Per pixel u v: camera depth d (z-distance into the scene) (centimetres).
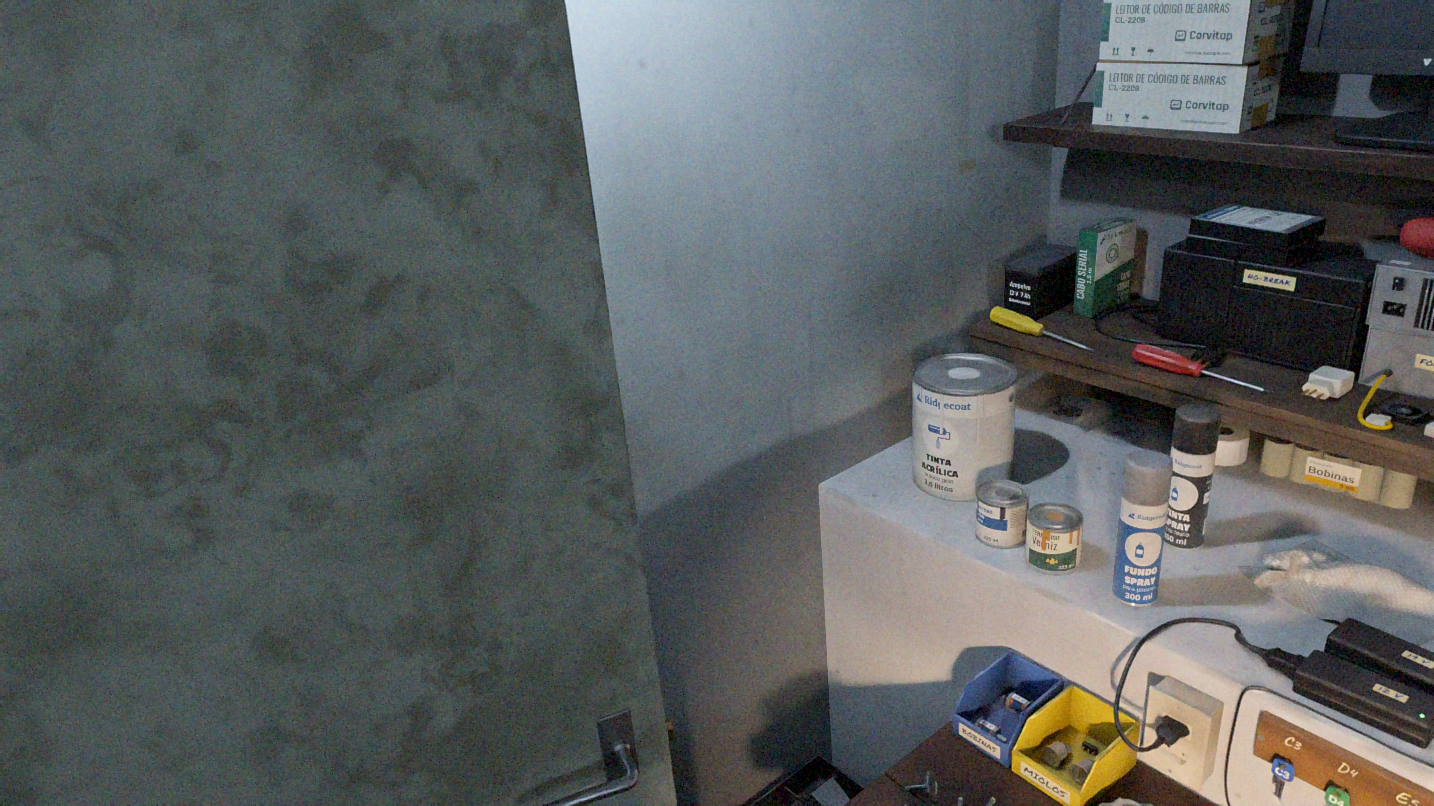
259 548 88.4
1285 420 134.0
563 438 95.9
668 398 139.3
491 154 83.7
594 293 91.7
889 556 157.1
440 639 98.7
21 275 74.2
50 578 82.7
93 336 77.4
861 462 171.0
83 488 81.1
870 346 164.1
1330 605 126.3
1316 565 131.0
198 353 80.7
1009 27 164.0
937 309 172.8
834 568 169.7
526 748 107.6
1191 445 133.0
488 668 102.1
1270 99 143.2
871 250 157.7
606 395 95.9
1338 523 142.6
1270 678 115.7
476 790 107.1
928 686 160.3
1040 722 130.9
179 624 88.2
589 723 109.7
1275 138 134.5
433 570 95.7
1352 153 124.6
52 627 84.2
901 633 161.2
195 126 74.9
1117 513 149.7
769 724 175.2
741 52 130.8
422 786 104.2
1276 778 115.7
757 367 148.8
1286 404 135.2
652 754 114.8
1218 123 140.9
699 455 146.2
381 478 90.4
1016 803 125.4
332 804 100.9
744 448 151.8
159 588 86.4
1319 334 140.0
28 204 72.7
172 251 77.3
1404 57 123.3
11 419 77.4
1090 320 169.0
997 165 172.2
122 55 71.6
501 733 105.6
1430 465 122.6
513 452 94.4
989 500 142.6
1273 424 136.0
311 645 93.7
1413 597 124.2
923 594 153.7
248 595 89.6
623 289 129.3
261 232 79.2
